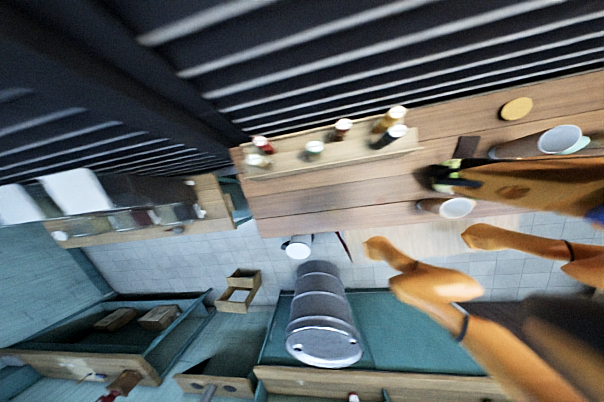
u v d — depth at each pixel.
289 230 0.612
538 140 0.342
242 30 0.231
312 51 0.284
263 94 0.380
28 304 1.659
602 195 0.099
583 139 0.371
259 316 1.847
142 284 2.186
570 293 1.471
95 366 1.266
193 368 1.256
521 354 0.240
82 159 0.593
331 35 0.259
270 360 1.104
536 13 0.271
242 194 1.359
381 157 0.432
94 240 1.116
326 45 0.276
